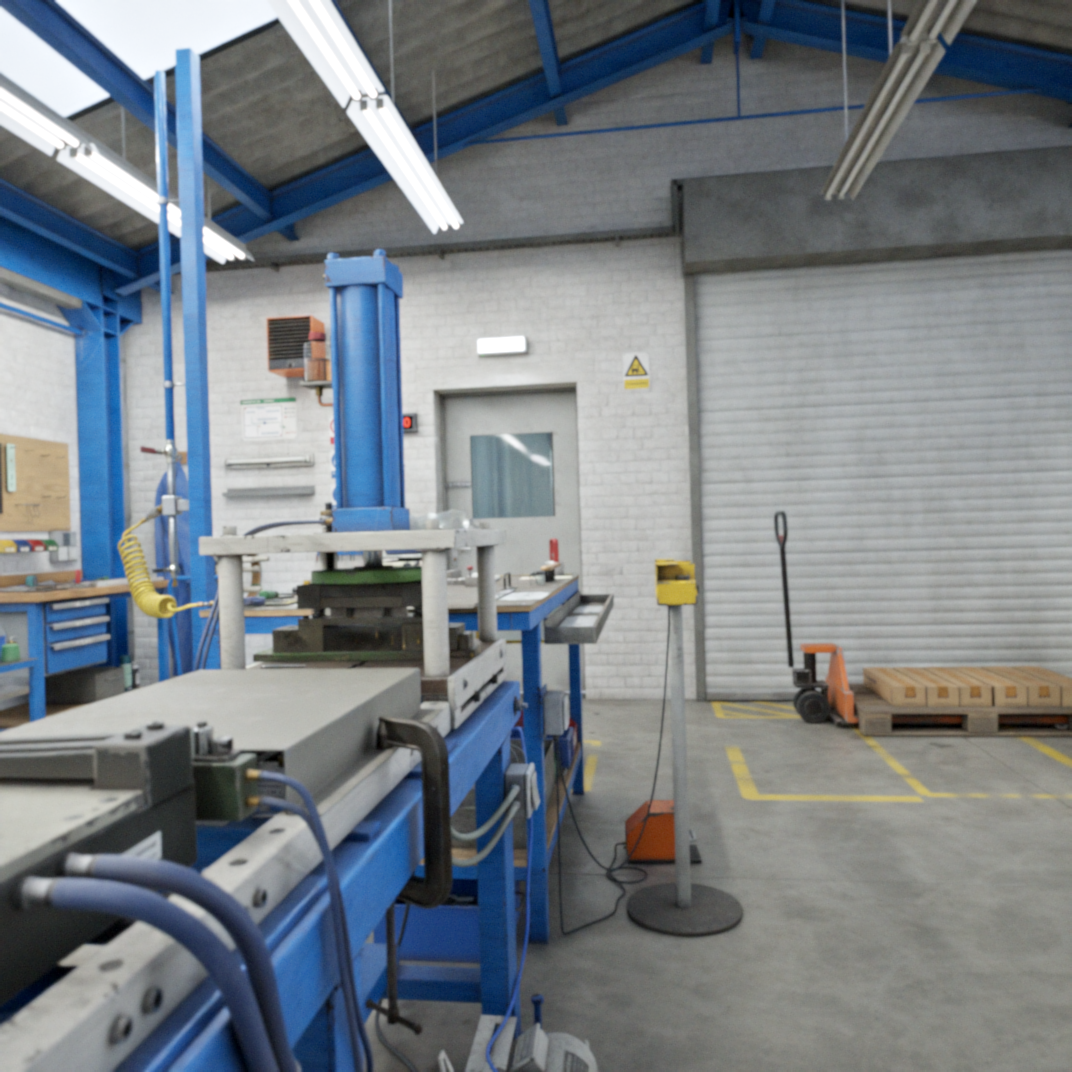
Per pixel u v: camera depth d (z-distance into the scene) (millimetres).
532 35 5013
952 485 5417
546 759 2831
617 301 5747
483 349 5798
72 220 5127
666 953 2289
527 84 5422
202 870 898
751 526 5586
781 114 5217
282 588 6082
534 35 5091
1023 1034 1882
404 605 1700
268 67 4486
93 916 645
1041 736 4431
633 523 5739
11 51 3945
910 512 5453
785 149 5592
